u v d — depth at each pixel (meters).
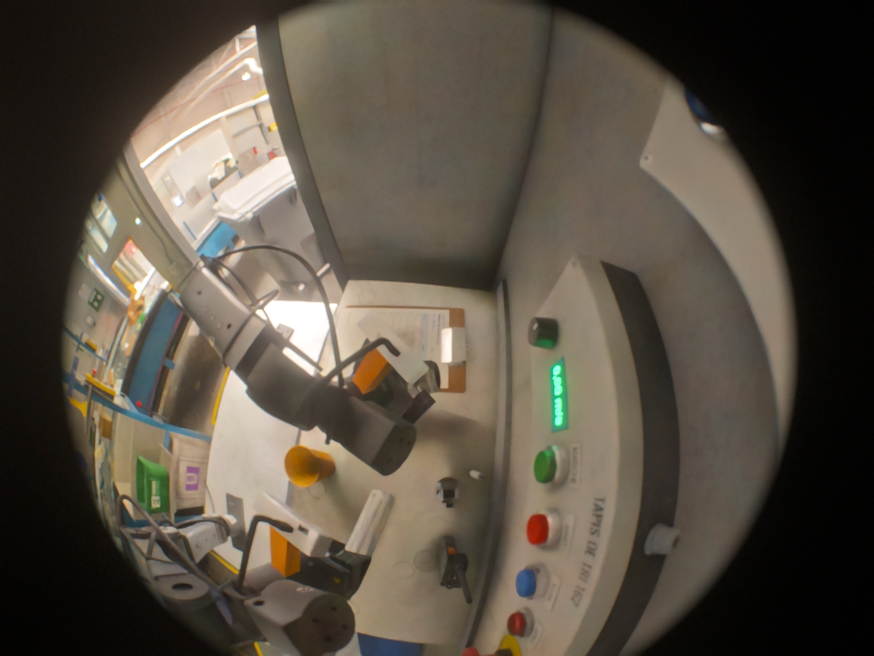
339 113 0.279
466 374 0.529
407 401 0.293
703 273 0.057
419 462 0.446
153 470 0.418
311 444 0.456
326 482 0.420
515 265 0.497
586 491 0.088
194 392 1.475
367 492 0.416
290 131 0.293
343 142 0.353
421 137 0.348
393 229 0.607
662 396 0.083
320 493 0.408
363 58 0.155
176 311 1.002
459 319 0.589
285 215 1.152
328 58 0.136
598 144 0.126
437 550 0.358
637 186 0.098
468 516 0.393
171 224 0.464
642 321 0.105
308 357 0.173
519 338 0.443
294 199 1.132
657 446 0.072
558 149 0.217
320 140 0.338
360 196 0.503
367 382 0.253
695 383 0.067
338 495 0.409
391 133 0.339
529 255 0.399
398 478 0.431
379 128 0.326
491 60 0.153
